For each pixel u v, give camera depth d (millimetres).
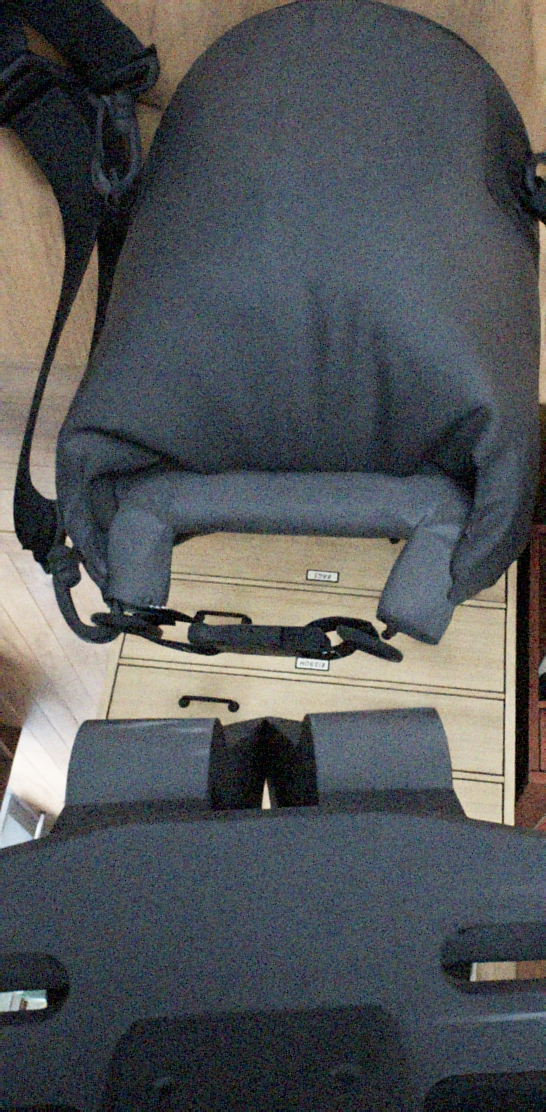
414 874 112
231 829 110
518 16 493
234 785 176
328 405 428
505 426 405
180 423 433
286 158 426
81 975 110
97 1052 111
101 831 109
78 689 3644
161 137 496
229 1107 97
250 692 1963
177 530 461
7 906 109
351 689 1968
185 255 427
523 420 419
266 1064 103
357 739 153
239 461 457
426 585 425
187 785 149
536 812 2073
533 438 432
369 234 414
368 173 422
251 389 430
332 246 414
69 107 534
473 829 112
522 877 113
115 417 428
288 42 464
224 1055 104
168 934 110
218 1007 111
